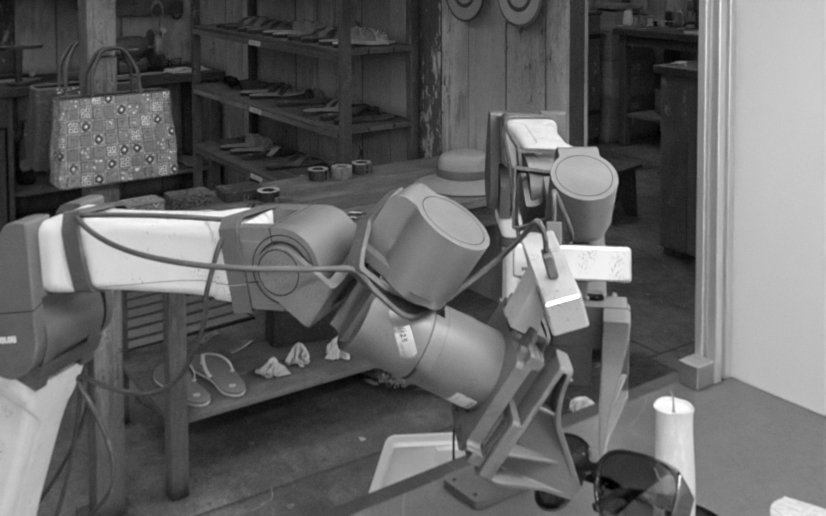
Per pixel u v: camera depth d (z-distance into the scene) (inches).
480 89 130.57
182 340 94.55
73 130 83.10
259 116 187.88
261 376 104.44
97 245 29.06
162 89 89.55
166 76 192.73
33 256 29.23
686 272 160.55
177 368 94.39
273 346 112.19
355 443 105.78
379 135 152.19
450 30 135.87
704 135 58.26
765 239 56.91
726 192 58.28
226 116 200.89
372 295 25.52
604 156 248.86
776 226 56.29
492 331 27.01
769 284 56.80
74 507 93.91
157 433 108.12
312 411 113.09
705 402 55.96
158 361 108.33
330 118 142.69
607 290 152.33
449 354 25.90
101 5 88.53
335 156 163.94
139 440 106.61
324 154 167.08
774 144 56.20
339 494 96.00
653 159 245.24
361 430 108.61
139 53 197.46
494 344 26.57
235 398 99.38
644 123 273.63
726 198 58.30
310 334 113.33
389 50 139.22
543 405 26.08
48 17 197.06
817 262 54.27
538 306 26.25
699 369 57.41
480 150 131.02
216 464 101.60
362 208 109.57
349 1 135.11
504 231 45.87
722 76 57.38
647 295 150.09
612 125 266.41
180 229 28.00
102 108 84.66
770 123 56.37
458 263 24.94
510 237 45.82
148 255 25.79
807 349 54.96
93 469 90.87
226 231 26.82
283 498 95.34
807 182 54.59
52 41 197.70
